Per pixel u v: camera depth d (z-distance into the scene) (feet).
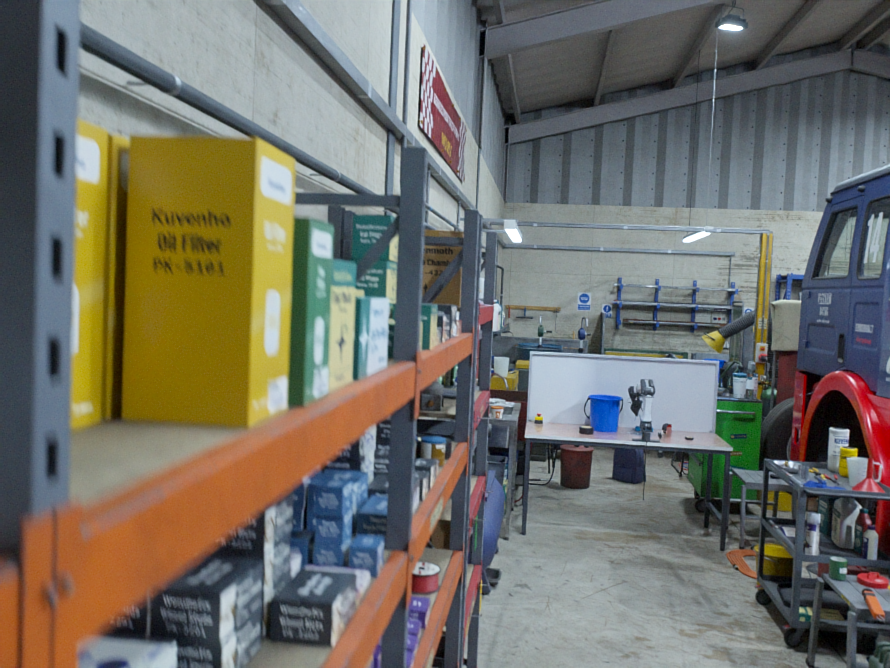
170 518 1.789
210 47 5.801
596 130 41.376
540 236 41.587
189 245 2.531
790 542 15.028
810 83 39.813
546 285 41.652
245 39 6.436
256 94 6.729
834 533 15.483
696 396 22.035
